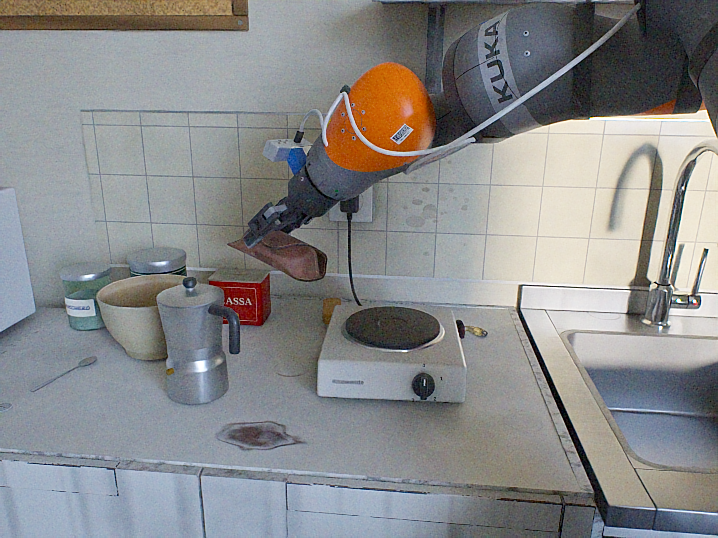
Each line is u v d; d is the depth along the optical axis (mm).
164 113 1136
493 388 863
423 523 658
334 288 1222
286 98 1112
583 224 1118
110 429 748
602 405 817
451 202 1131
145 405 806
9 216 1084
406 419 779
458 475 665
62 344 991
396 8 1043
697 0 447
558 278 1156
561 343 1016
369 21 1054
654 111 609
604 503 633
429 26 1040
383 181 1133
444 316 961
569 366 931
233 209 1182
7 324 1091
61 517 711
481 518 641
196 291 786
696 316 1144
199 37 1094
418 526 660
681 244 1111
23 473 689
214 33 1089
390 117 709
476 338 1037
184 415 782
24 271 1132
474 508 638
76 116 1165
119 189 1194
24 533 725
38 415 778
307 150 901
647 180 1081
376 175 785
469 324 1099
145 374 893
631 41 590
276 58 1091
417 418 782
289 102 1113
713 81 437
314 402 819
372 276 1193
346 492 649
